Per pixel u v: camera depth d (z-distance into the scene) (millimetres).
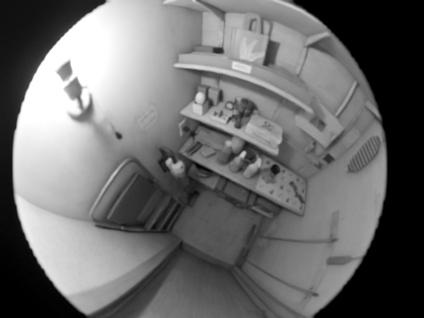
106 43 109
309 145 543
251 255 1060
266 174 847
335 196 375
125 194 490
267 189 785
